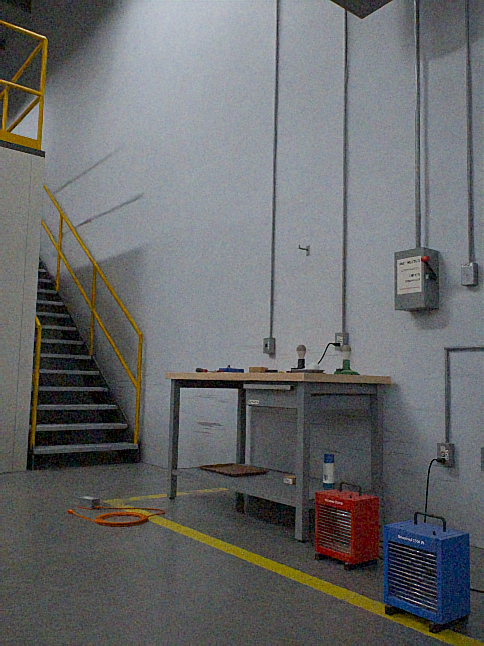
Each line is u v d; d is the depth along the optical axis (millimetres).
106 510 3599
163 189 5872
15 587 2241
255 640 1831
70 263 7718
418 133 3389
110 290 6450
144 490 4285
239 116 4926
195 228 5335
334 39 4089
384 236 3598
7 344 5008
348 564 2540
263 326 4452
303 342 4091
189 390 5197
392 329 3494
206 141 5306
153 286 5874
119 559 2623
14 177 5135
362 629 1934
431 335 3278
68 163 8079
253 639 1838
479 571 2578
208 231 5160
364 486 3565
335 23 4094
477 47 3194
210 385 4254
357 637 1871
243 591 2259
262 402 3297
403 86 3575
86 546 2814
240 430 4379
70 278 7675
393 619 2023
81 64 7989
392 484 3405
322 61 4169
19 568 2466
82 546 2813
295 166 4308
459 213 3200
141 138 6355
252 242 4645
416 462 3288
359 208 3779
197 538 3007
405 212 3487
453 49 3314
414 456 3302
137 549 2785
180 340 5385
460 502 3058
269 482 3574
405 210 3489
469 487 3025
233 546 2876
